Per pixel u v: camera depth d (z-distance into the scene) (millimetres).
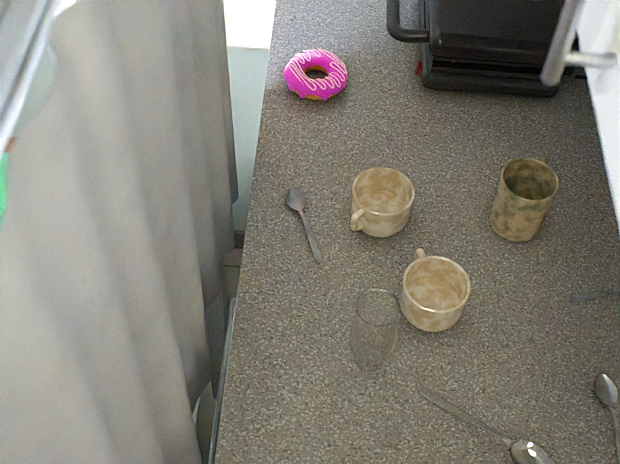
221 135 1118
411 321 1100
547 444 1025
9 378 429
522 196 1243
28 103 1911
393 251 1191
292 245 1187
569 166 1313
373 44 1463
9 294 403
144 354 796
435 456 1007
